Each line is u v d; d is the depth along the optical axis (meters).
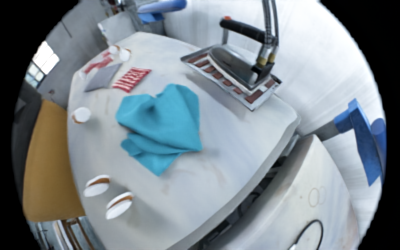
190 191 0.223
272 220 0.198
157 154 0.254
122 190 0.227
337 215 0.166
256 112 0.293
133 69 0.368
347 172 0.322
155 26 0.710
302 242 0.163
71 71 1.125
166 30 0.801
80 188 0.213
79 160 0.245
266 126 0.269
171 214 0.206
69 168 0.386
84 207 0.196
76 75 0.463
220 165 0.241
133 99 0.318
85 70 0.460
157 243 0.182
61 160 0.335
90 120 0.302
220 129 0.276
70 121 0.298
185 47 0.418
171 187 0.231
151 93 0.324
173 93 0.257
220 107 0.299
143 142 0.228
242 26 0.150
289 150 0.404
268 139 0.256
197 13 0.461
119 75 0.379
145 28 0.620
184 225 0.197
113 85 0.340
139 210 0.213
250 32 0.149
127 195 0.186
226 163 0.241
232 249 0.191
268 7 0.071
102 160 0.252
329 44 0.134
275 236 0.182
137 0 0.359
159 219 0.203
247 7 0.265
